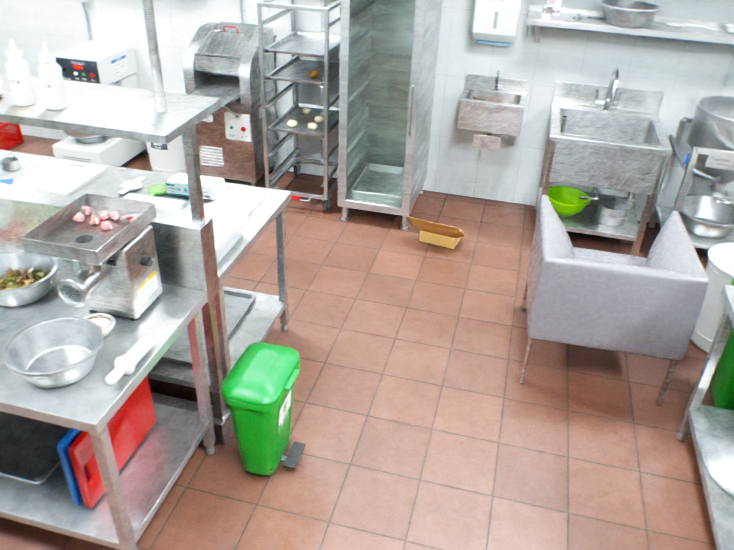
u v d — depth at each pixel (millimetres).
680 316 2857
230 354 3050
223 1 4756
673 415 3100
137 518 2279
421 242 4422
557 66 4420
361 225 4595
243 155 4789
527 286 3427
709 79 4228
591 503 2652
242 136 4710
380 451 2846
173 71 5138
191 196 2257
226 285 3895
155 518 2515
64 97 2108
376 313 3712
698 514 2622
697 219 4180
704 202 4497
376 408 3069
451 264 4195
